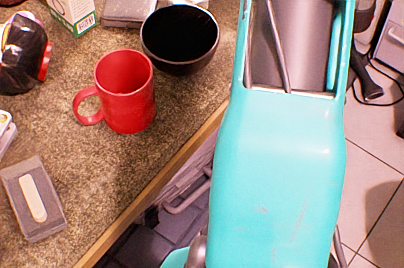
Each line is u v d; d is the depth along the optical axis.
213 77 0.920
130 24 0.965
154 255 1.214
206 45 0.922
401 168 1.755
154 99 0.848
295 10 0.393
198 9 0.908
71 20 0.926
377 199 1.700
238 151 0.383
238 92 0.391
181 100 0.896
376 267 1.590
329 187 0.383
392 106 1.876
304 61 0.396
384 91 1.908
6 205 0.800
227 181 0.388
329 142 0.381
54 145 0.852
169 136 0.862
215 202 0.395
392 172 1.748
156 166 0.836
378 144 1.800
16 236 0.776
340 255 0.429
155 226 1.247
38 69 0.846
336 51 0.440
